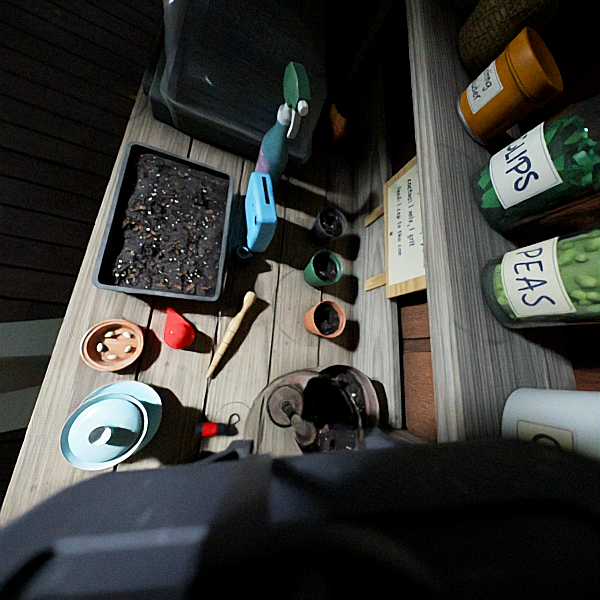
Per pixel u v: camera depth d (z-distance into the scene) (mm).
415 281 404
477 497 60
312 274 496
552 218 288
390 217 493
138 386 368
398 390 437
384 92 623
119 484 81
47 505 72
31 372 792
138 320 400
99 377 364
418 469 75
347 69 1004
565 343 242
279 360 493
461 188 215
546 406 153
